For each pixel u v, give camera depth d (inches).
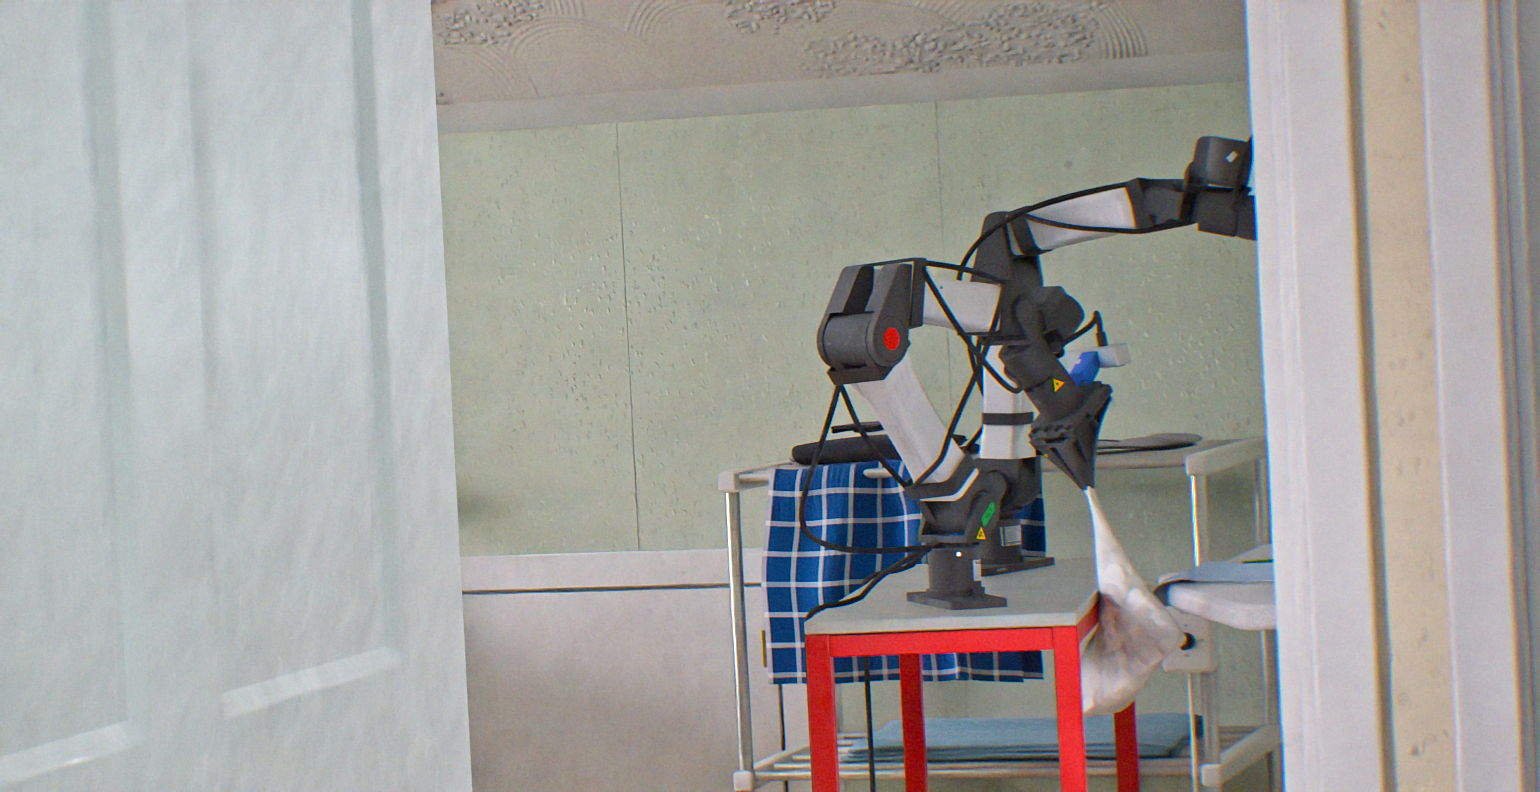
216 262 94.41
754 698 282.60
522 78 285.37
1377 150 156.05
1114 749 255.25
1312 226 156.31
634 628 285.12
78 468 86.48
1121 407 274.59
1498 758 154.81
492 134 287.72
